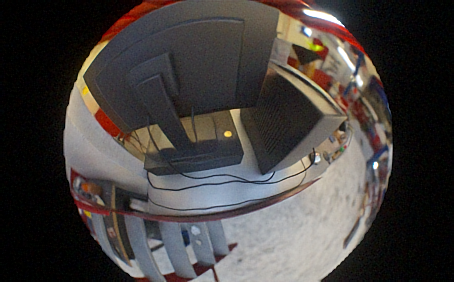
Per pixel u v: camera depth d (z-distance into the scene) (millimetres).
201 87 207
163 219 220
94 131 108
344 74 1456
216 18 76
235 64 171
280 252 662
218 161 367
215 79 196
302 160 452
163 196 347
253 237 850
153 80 122
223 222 968
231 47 135
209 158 342
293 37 1029
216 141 363
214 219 223
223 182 393
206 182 396
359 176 1020
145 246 188
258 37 127
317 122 125
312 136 164
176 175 404
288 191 372
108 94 103
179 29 78
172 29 73
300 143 180
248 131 495
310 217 891
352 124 2322
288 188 379
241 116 564
